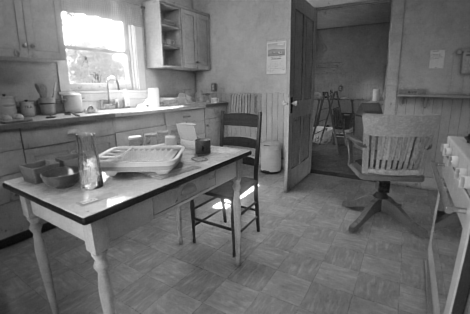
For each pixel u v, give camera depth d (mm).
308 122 3396
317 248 1941
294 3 2617
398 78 2946
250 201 2781
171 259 1836
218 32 3988
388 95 3015
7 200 1881
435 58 2735
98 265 892
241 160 1607
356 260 1791
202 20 3901
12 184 1060
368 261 1776
